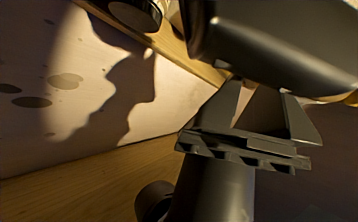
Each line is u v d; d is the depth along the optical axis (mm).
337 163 599
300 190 679
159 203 112
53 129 219
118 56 243
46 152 228
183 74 436
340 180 597
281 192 725
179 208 76
